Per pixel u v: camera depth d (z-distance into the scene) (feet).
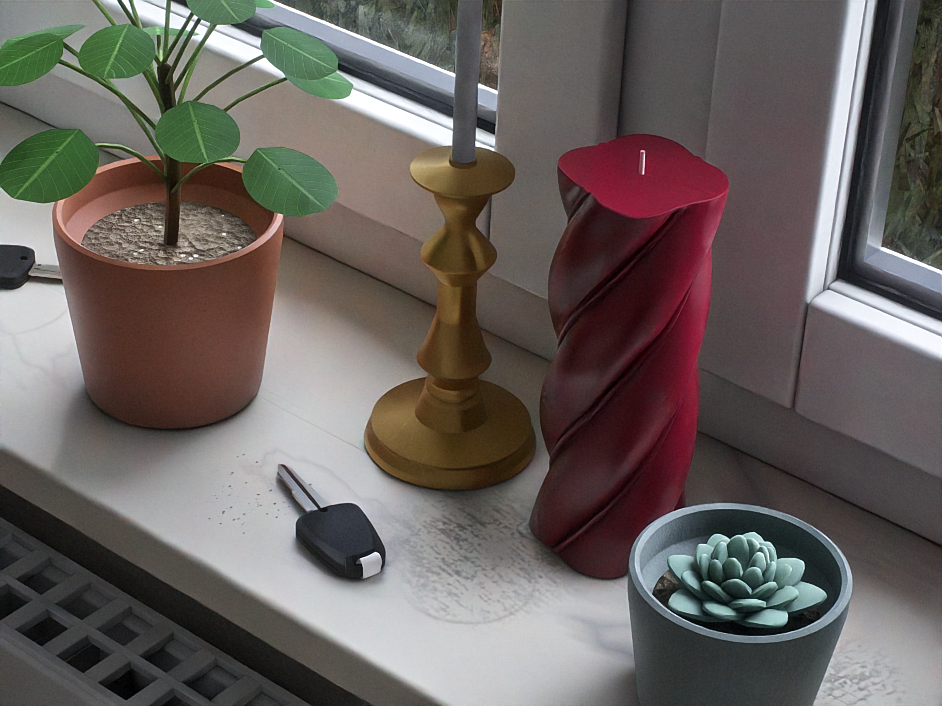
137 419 3.938
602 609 3.607
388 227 4.298
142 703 4.109
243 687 4.154
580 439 3.568
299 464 3.888
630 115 3.814
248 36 4.348
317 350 4.177
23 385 4.047
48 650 4.215
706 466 3.932
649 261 3.373
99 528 3.805
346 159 4.196
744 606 3.244
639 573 3.288
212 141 3.535
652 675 3.310
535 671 3.480
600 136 3.795
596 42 3.709
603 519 3.635
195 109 3.569
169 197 3.859
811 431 3.845
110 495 3.796
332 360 4.152
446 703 3.415
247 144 4.354
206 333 3.827
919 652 3.553
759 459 3.947
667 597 3.350
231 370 3.914
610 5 3.667
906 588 3.681
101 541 3.817
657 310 3.400
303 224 4.448
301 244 4.482
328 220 4.397
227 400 3.952
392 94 4.176
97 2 3.693
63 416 3.975
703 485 3.886
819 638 3.217
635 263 3.379
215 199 4.040
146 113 4.507
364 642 3.518
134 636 4.316
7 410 3.983
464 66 3.559
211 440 3.935
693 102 3.718
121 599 4.343
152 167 3.803
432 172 3.653
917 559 3.744
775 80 3.515
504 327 4.210
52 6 4.556
